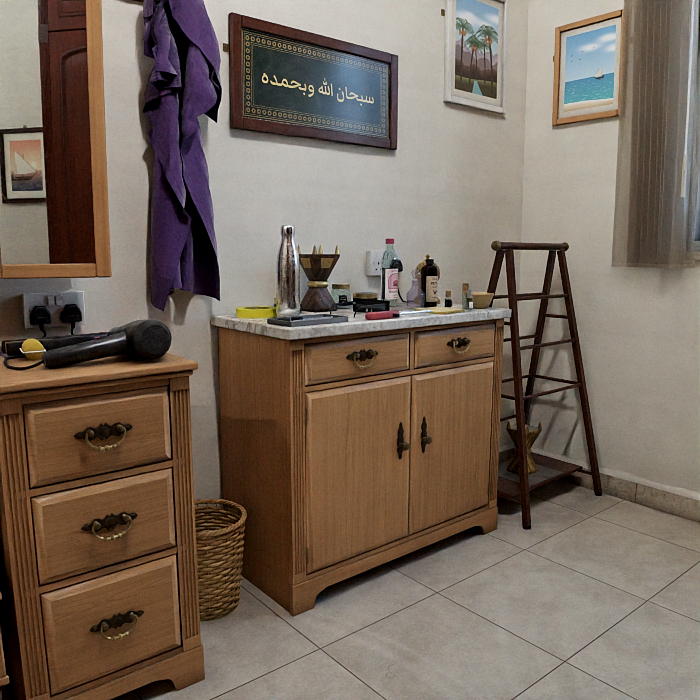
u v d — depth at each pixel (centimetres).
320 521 176.4
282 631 167.7
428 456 201.6
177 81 168.6
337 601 182.6
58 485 122.1
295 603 174.5
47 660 124.5
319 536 176.8
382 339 183.4
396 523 196.0
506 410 294.6
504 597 184.6
